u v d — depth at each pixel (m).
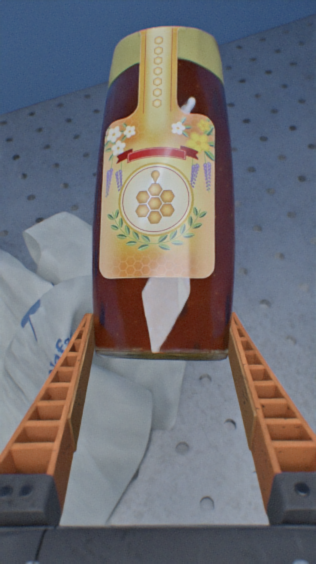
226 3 0.724
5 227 0.560
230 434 0.387
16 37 0.630
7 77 0.668
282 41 0.770
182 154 0.207
